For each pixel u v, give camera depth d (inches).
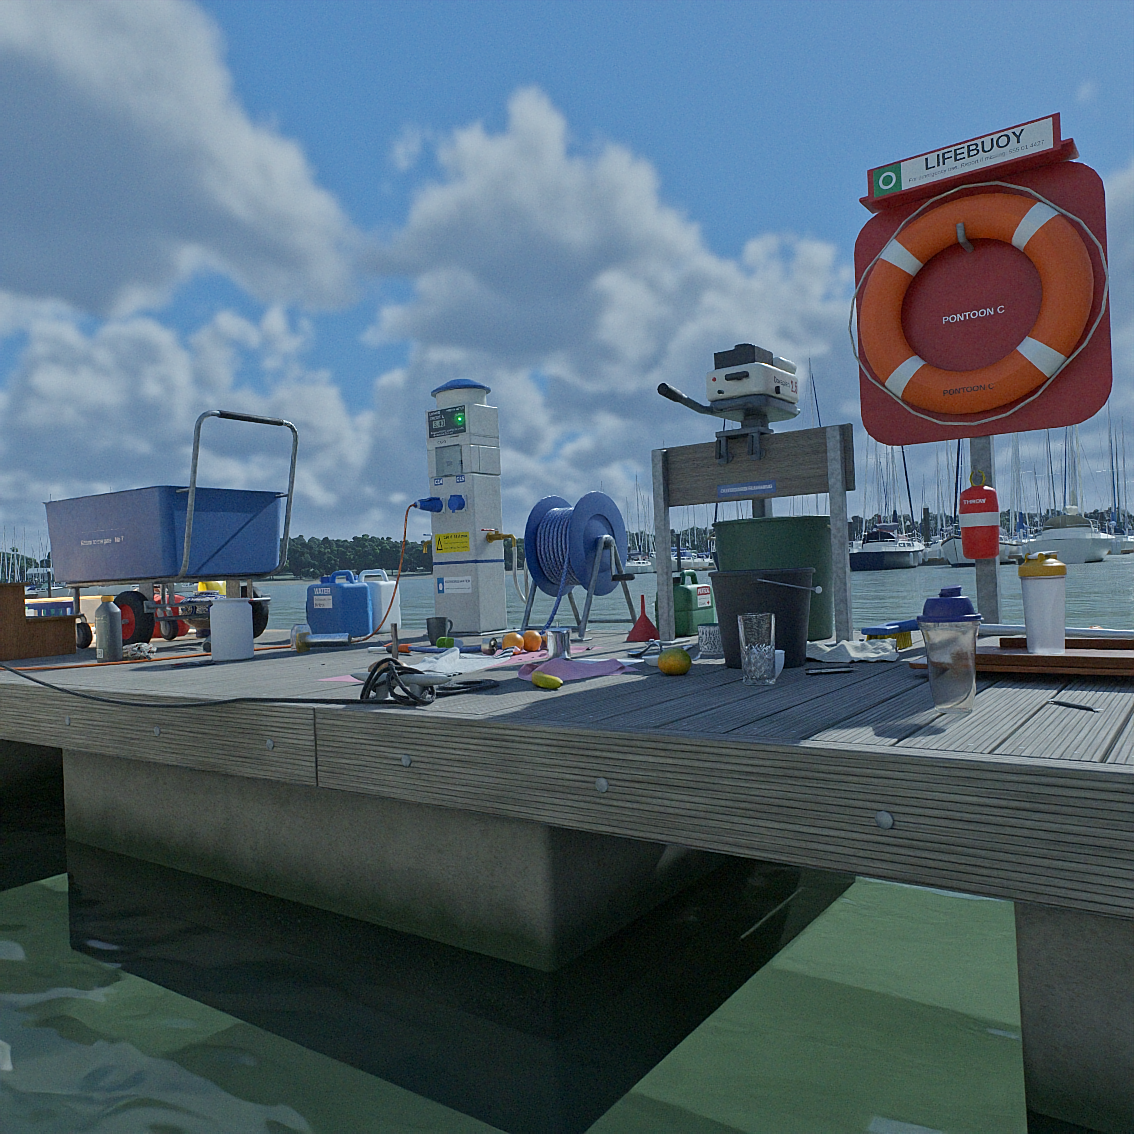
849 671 81.34
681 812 54.95
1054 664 68.78
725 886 91.30
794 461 110.51
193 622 183.65
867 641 95.98
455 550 155.78
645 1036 78.12
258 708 79.53
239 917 91.18
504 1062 71.02
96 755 107.17
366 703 75.29
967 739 50.35
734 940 92.41
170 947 98.71
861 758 48.45
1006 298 110.13
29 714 104.94
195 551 151.31
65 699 99.88
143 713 90.59
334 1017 82.91
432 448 158.42
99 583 162.32
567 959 69.60
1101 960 47.01
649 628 126.49
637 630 126.58
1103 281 104.25
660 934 80.79
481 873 71.98
